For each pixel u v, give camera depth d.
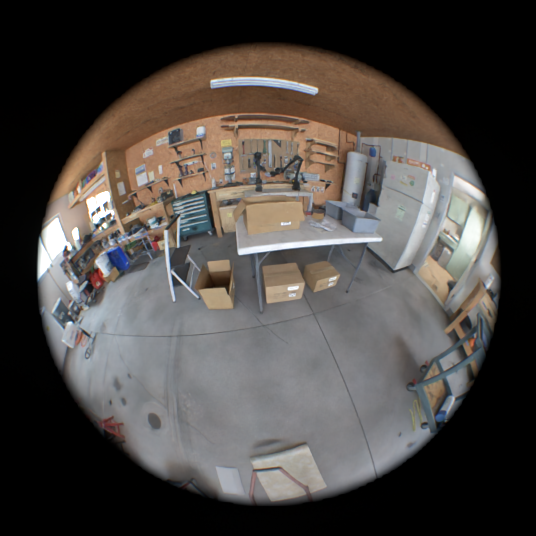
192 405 0.614
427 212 0.958
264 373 0.870
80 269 1.001
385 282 1.541
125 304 1.239
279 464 0.291
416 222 1.044
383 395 0.570
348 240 0.873
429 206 0.893
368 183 2.014
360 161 1.850
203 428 0.485
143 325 1.070
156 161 1.507
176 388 0.689
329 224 0.989
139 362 0.759
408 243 1.272
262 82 0.465
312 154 1.990
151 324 1.099
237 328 1.163
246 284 1.570
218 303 1.242
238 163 2.088
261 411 0.644
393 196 1.278
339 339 1.044
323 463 0.249
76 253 0.849
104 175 0.843
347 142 1.879
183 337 1.051
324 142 1.749
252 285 1.558
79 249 0.945
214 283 1.521
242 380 0.823
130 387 0.534
